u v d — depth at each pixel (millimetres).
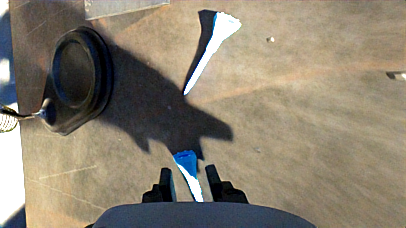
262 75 215
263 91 214
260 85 216
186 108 263
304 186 200
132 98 314
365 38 180
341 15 185
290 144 203
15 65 546
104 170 347
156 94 290
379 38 177
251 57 221
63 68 400
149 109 296
